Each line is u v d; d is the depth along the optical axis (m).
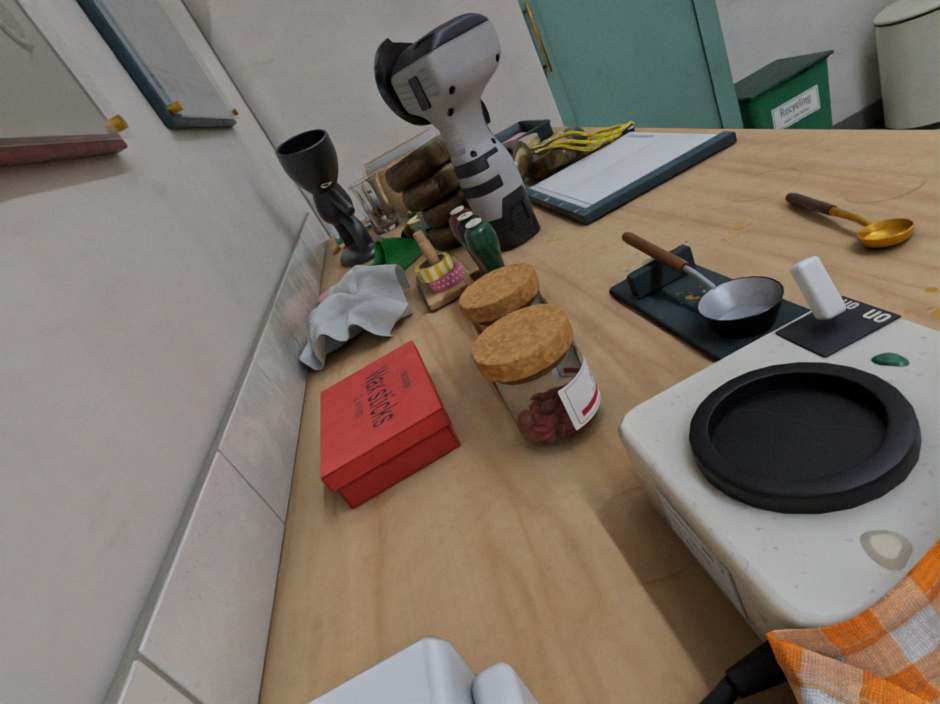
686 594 0.218
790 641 0.149
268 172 1.104
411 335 0.574
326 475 0.348
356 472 0.353
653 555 0.238
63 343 0.283
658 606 0.219
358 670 0.259
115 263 0.372
